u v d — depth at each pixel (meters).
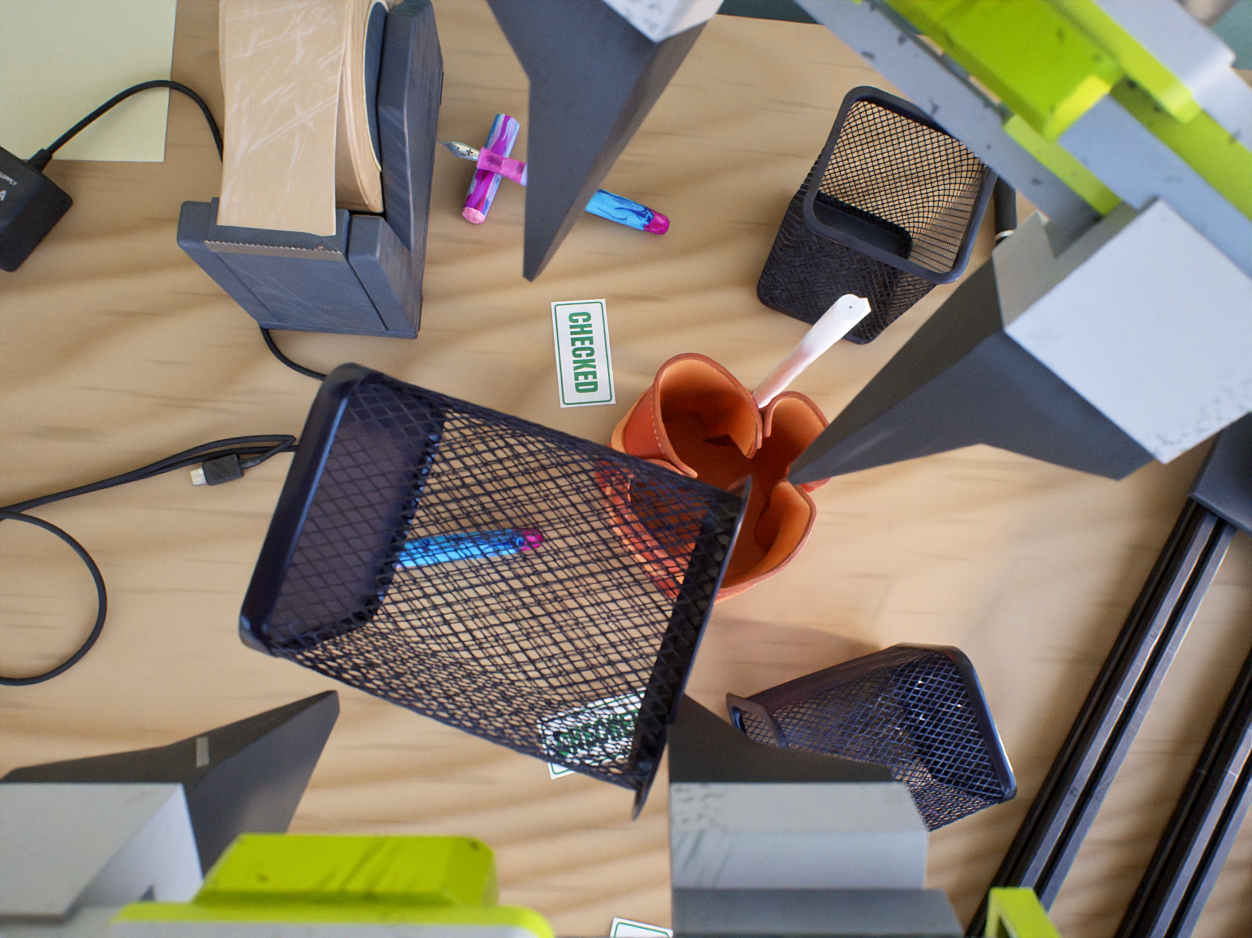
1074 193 0.129
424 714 0.173
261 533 0.397
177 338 0.410
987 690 0.413
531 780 0.388
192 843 0.132
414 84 0.368
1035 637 0.420
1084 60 0.097
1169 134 0.116
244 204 0.312
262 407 0.408
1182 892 0.384
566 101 0.137
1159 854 0.401
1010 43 0.098
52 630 0.382
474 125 0.442
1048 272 0.129
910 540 0.423
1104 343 0.126
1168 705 0.419
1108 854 0.404
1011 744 0.409
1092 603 0.425
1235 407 0.125
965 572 0.423
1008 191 0.447
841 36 0.127
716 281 0.439
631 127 0.154
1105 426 0.135
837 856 0.114
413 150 0.375
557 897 0.380
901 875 0.114
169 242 0.418
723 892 0.115
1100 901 0.400
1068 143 0.113
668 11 0.119
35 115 0.423
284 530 0.170
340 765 0.382
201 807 0.134
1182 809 0.405
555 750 0.181
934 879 0.395
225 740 0.153
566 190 0.151
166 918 0.089
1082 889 0.400
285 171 0.312
